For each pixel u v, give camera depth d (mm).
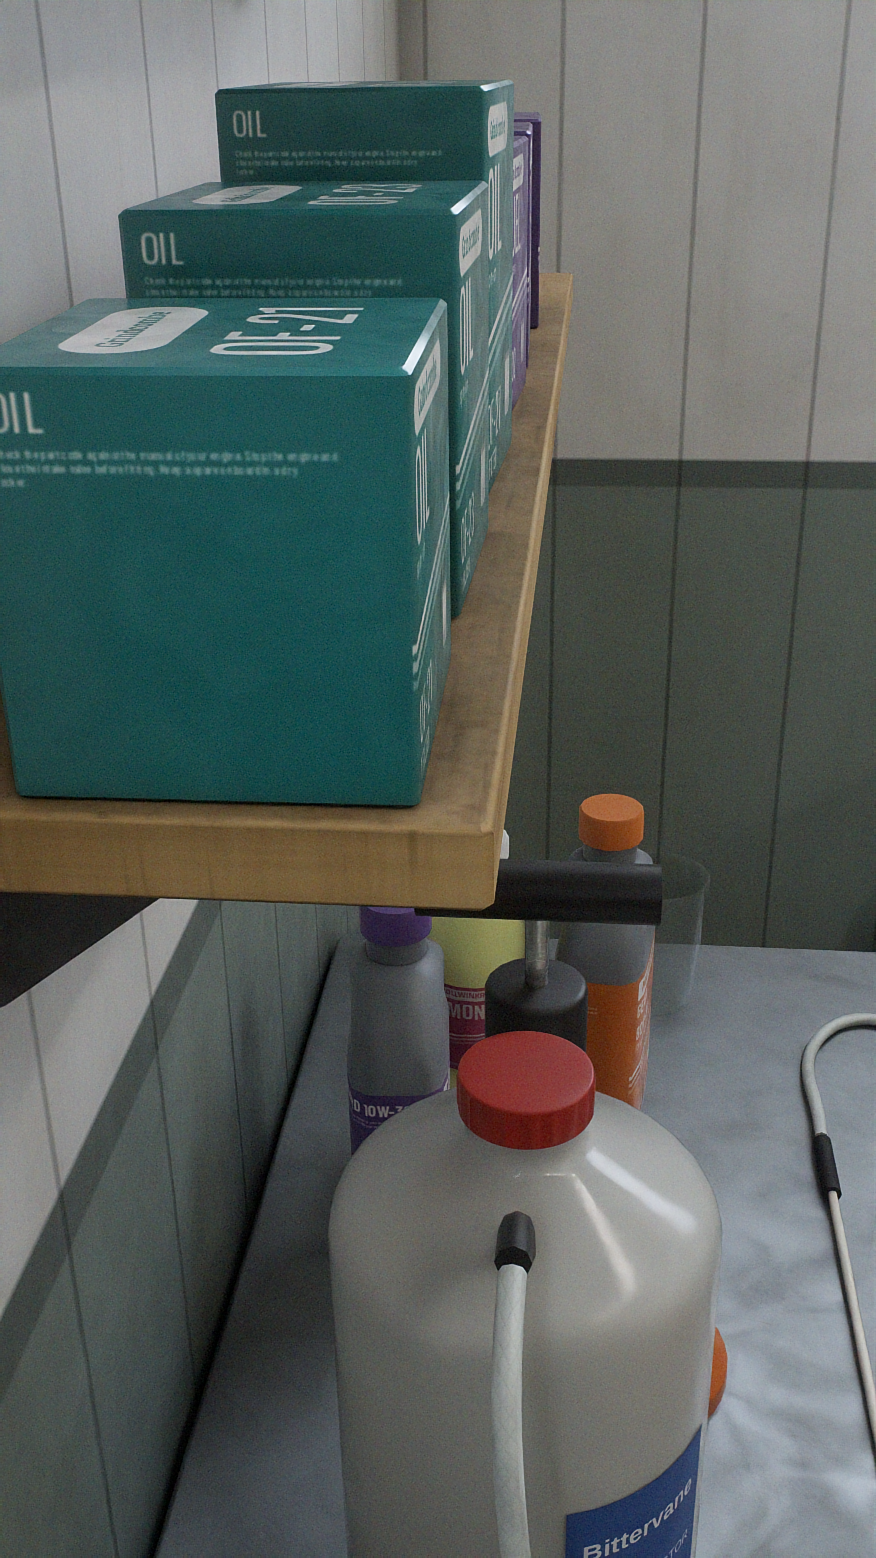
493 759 329
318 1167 992
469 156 463
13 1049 551
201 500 283
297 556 286
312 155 470
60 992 599
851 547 1665
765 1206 952
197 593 291
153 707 302
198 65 760
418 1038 837
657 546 1687
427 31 1487
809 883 1849
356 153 468
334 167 470
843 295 1554
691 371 1602
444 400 343
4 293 521
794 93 1478
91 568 291
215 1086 862
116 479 283
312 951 1163
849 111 1480
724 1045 1105
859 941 1877
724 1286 892
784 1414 808
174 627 295
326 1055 1101
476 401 429
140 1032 710
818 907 1862
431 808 308
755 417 1615
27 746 309
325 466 278
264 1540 745
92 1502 660
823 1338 855
